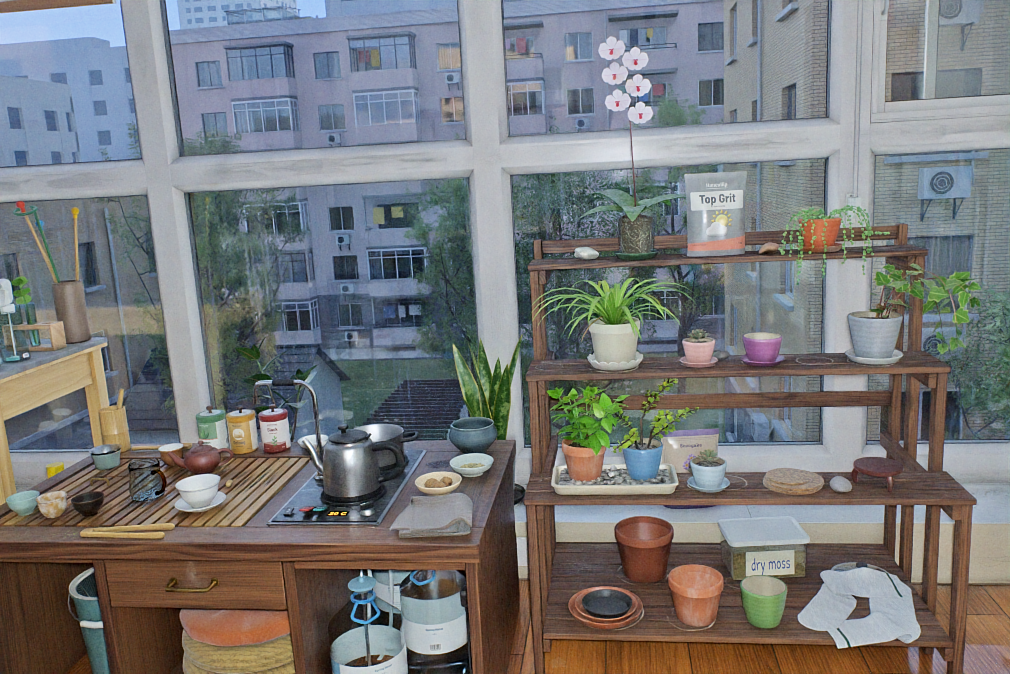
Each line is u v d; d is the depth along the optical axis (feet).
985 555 7.366
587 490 6.008
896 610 6.283
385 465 6.475
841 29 7.531
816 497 5.776
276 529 5.580
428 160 8.231
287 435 7.214
